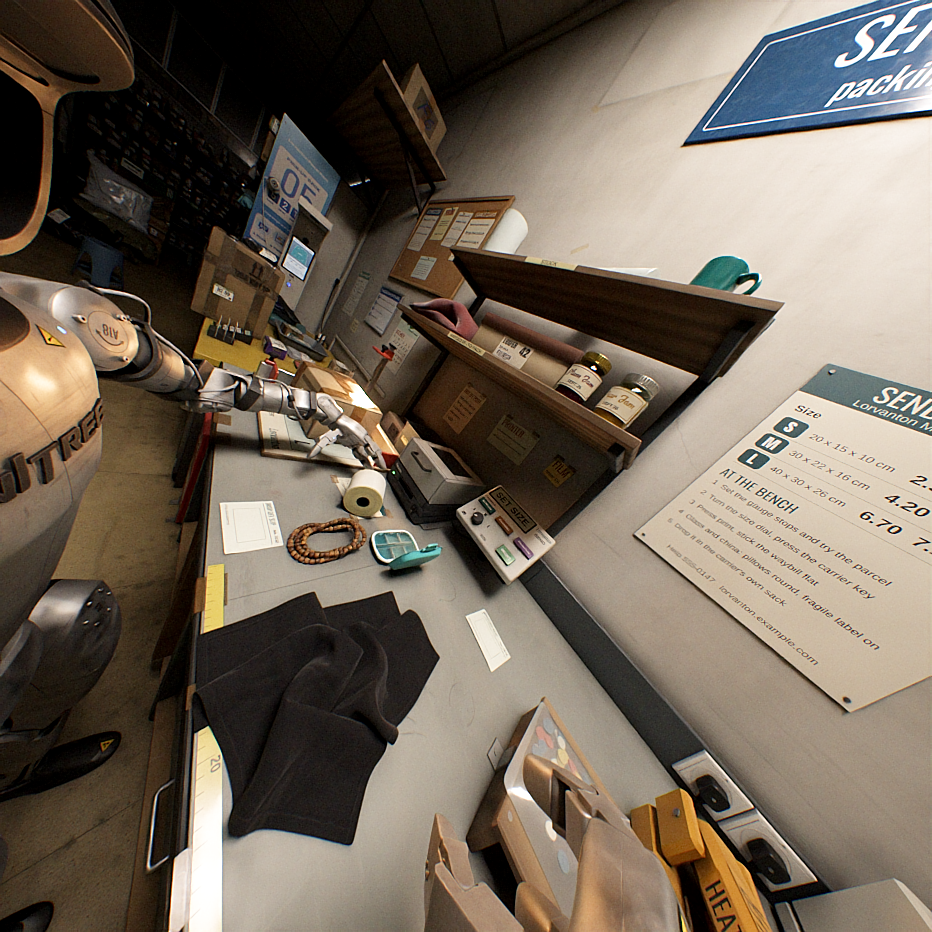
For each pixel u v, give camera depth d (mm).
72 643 292
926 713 349
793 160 547
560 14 1084
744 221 585
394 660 333
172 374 276
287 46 2347
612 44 920
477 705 361
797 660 427
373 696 254
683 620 532
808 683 418
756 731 443
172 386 288
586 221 856
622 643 590
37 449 130
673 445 600
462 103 1575
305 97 2904
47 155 105
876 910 309
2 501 115
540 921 122
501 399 948
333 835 197
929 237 418
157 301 2330
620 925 72
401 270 1629
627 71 859
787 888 372
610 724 491
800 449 470
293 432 617
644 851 96
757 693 451
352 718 249
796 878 365
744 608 478
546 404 550
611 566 634
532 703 421
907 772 349
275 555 358
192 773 183
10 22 75
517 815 236
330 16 1792
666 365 637
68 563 715
